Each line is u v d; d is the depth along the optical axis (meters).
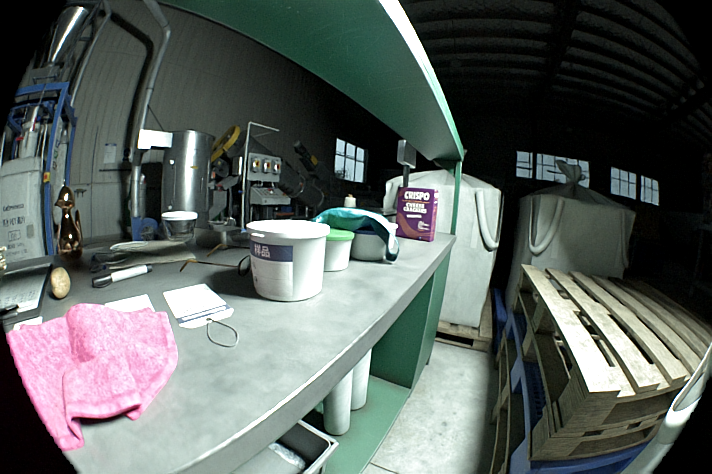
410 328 0.860
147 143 1.792
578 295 0.662
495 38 6.793
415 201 0.917
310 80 7.580
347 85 0.436
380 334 0.311
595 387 0.214
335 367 0.208
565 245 1.147
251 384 0.154
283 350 0.210
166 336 0.163
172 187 2.169
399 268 0.535
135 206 2.194
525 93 10.349
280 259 0.302
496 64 8.549
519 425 0.505
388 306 0.336
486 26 6.254
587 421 0.205
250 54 5.103
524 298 1.006
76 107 1.409
